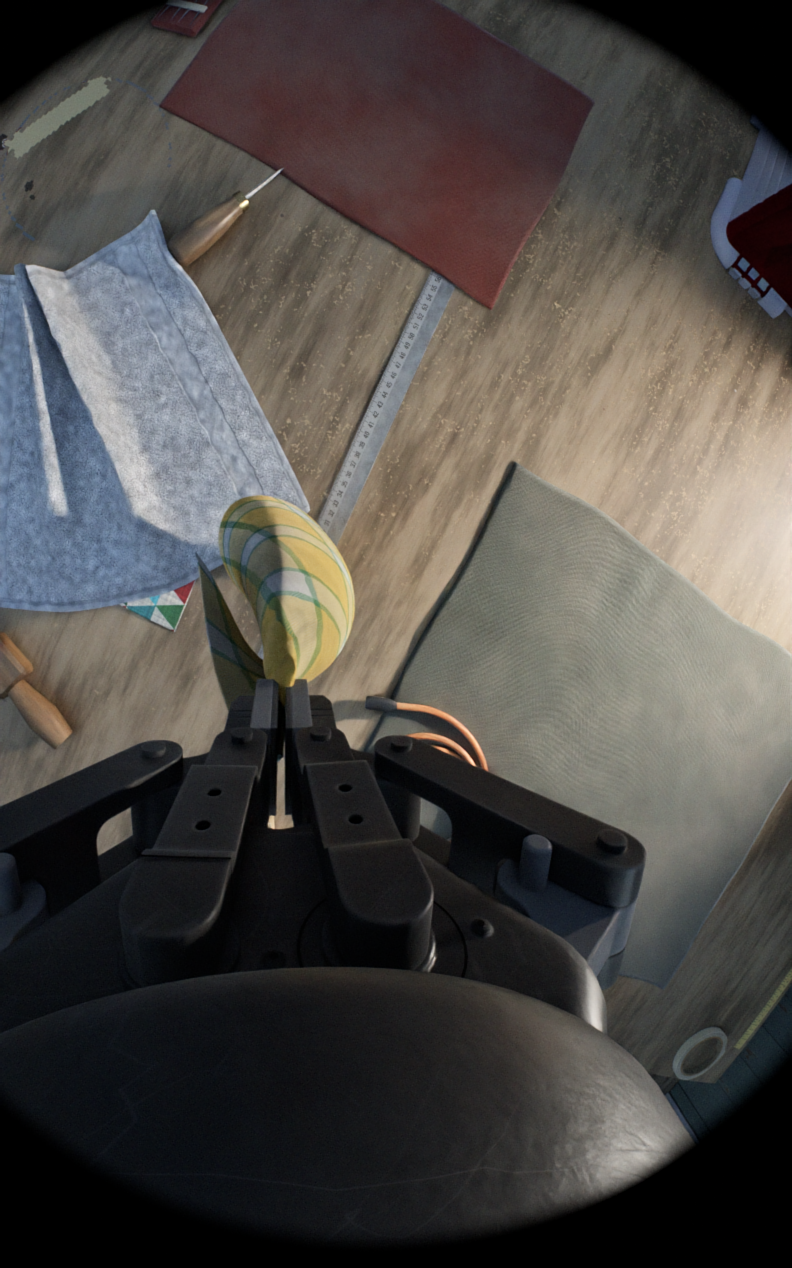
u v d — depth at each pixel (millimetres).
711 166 507
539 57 469
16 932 68
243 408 489
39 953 58
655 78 484
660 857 631
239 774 92
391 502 524
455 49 459
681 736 606
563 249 505
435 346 505
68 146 433
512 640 560
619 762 600
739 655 599
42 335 432
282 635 175
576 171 493
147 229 448
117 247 452
